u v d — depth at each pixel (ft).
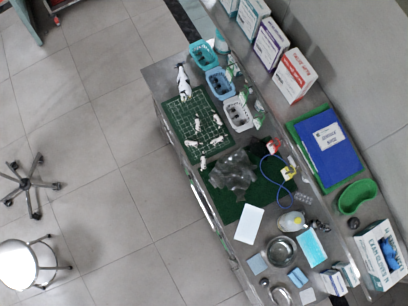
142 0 9.502
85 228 7.785
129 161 8.240
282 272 5.008
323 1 3.246
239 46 4.248
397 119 3.015
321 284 4.961
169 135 7.468
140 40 9.126
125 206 7.957
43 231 7.717
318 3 3.346
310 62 4.115
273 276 4.990
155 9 9.419
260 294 4.913
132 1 9.487
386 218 3.723
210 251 7.745
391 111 3.057
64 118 8.481
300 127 3.867
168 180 8.149
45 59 8.927
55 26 9.227
